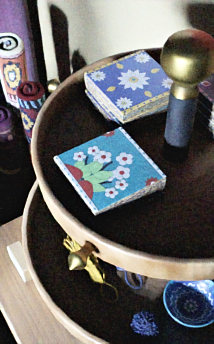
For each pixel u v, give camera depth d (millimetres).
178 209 548
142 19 1002
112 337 629
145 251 514
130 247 517
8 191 1415
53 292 670
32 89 1164
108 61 674
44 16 1479
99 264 697
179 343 622
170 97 529
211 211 545
